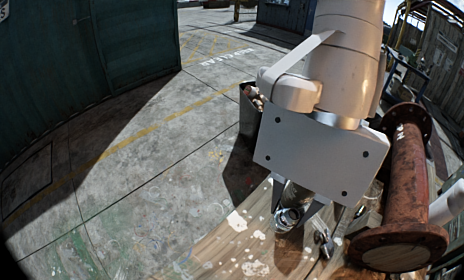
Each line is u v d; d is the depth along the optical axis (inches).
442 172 41.15
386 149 4.23
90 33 50.05
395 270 4.54
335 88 4.50
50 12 27.52
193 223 34.88
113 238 26.03
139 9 61.26
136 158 47.57
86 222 26.09
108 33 55.14
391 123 16.73
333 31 4.06
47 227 16.69
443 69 86.95
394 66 72.92
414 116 13.82
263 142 7.41
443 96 95.59
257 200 13.96
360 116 4.55
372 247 6.12
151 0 62.47
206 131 60.73
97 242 23.08
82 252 18.38
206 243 10.46
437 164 46.16
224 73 98.44
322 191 5.92
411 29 231.49
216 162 50.63
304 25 208.48
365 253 6.52
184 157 50.88
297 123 6.27
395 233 4.75
